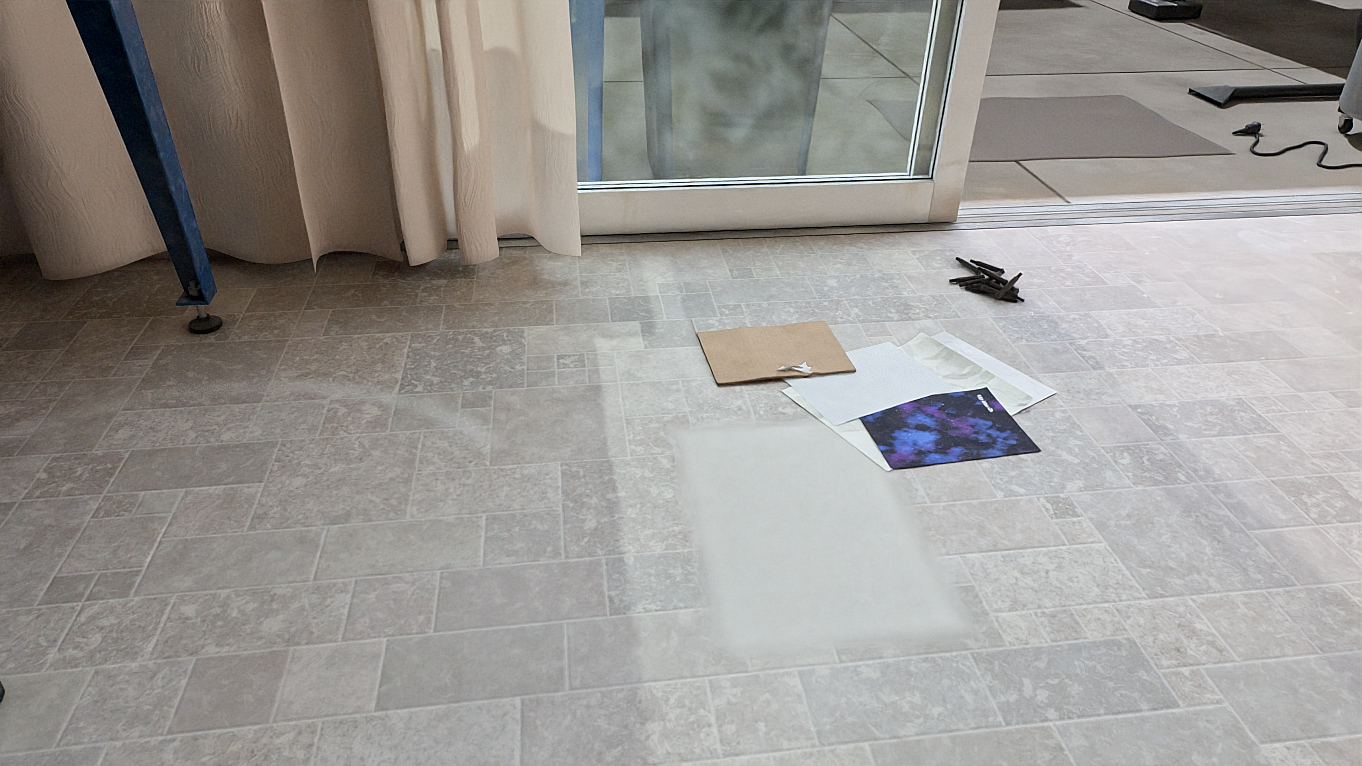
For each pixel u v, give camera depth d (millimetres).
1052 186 2021
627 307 1508
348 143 1481
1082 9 3676
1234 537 1074
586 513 1080
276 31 1372
